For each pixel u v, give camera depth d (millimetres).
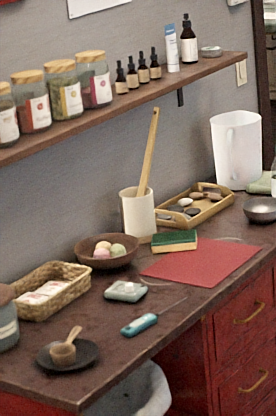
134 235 2800
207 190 3199
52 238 2669
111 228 2898
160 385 2402
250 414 2751
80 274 2567
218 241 2761
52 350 2169
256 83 3554
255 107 3570
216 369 2536
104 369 2129
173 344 2517
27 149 2251
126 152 2914
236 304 2582
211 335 2488
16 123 2282
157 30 2969
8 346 2244
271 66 7403
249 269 2576
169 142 3106
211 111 3304
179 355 2519
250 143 3109
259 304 2700
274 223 2860
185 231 2777
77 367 2112
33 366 2172
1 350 2236
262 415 2812
